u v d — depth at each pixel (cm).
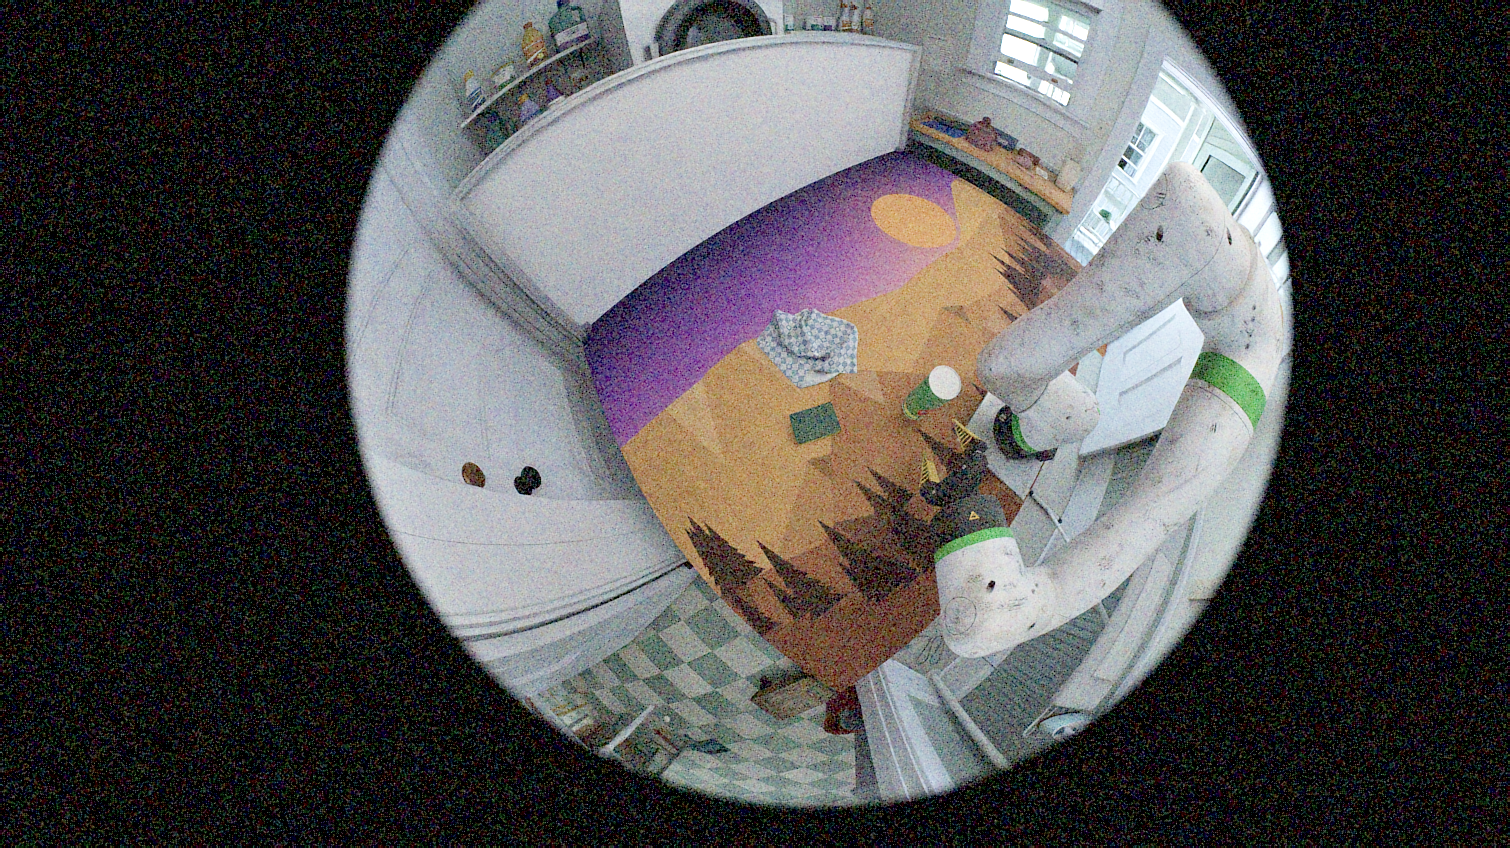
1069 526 81.4
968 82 110.1
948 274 81.6
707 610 77.9
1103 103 54.2
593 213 53.0
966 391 62.0
